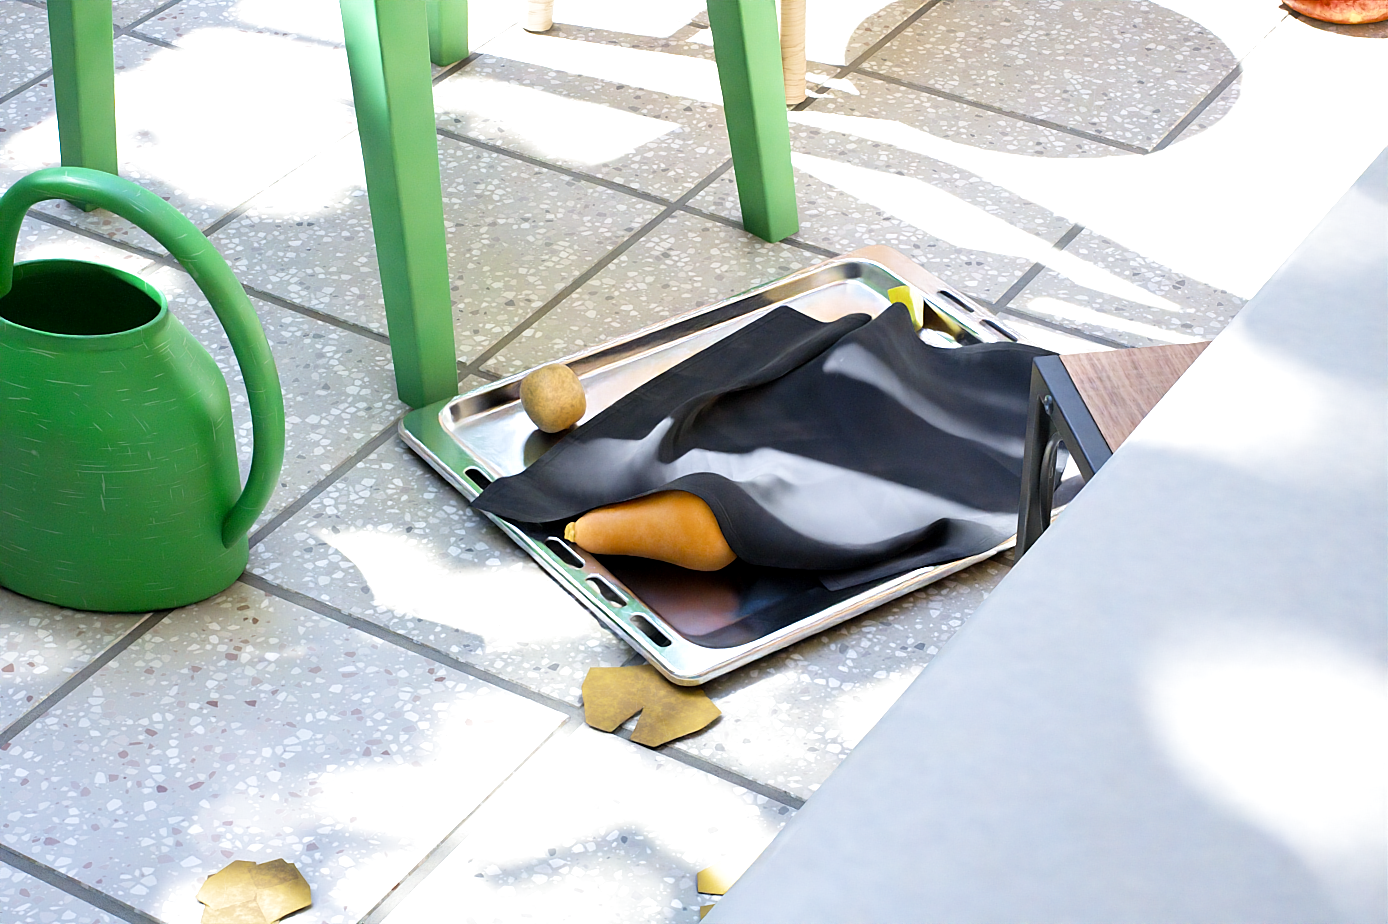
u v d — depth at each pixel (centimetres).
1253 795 45.7
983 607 49.7
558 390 215.7
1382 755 46.5
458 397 218.3
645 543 201.0
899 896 43.7
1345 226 60.4
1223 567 50.6
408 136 210.4
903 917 43.3
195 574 198.4
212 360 196.9
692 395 221.9
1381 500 52.3
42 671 194.1
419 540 206.7
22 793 184.0
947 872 44.1
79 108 238.2
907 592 200.6
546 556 202.2
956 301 232.1
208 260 187.2
